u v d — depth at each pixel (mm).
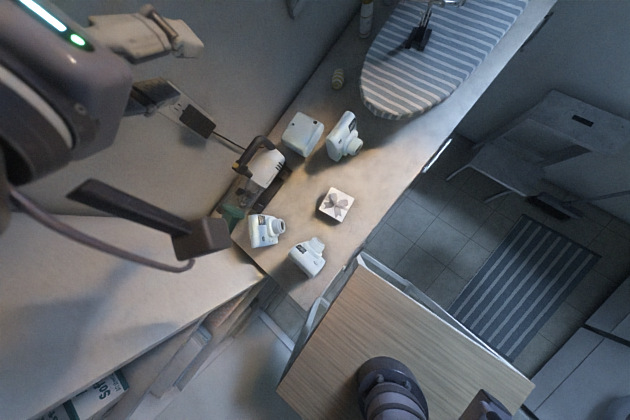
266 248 558
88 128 59
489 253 1167
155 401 628
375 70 418
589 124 721
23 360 166
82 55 51
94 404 314
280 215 558
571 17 603
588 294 1040
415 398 398
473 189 1222
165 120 349
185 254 87
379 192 497
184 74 328
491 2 375
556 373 979
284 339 1360
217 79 377
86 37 54
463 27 383
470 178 1232
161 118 342
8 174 54
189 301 327
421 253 1256
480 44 372
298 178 556
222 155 513
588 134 719
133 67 273
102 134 72
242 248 577
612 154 696
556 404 909
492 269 1151
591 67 662
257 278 538
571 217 1031
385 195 493
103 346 207
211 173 522
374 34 545
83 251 280
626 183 883
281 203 561
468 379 442
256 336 1227
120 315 242
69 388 169
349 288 526
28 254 233
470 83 471
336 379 510
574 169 982
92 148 72
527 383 416
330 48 588
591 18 581
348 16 562
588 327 1027
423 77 392
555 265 1082
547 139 947
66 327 201
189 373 689
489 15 374
